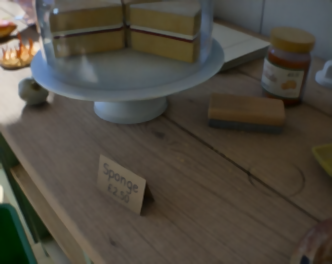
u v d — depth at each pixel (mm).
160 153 420
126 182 344
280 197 360
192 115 485
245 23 772
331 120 474
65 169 398
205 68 414
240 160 409
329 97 526
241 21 778
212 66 418
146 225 334
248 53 607
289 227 327
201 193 366
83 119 479
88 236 323
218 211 347
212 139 441
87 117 483
